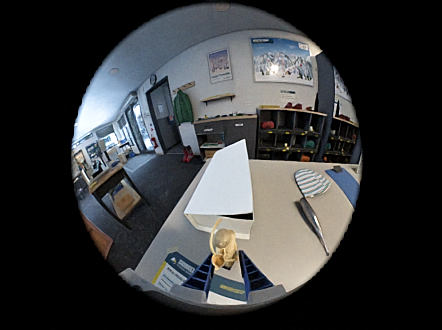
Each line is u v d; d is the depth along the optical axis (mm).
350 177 138
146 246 572
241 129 1241
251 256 127
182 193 1258
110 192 956
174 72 1398
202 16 387
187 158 2082
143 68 1108
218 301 56
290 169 330
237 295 63
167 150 3162
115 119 3182
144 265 100
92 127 1747
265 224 181
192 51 1088
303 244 103
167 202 1123
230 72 1183
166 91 2707
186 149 2032
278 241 136
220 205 129
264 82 1100
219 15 390
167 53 1008
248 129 1206
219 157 302
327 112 665
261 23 437
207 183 204
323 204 151
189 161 2089
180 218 230
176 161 2246
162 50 871
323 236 86
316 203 167
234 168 195
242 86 1257
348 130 329
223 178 186
